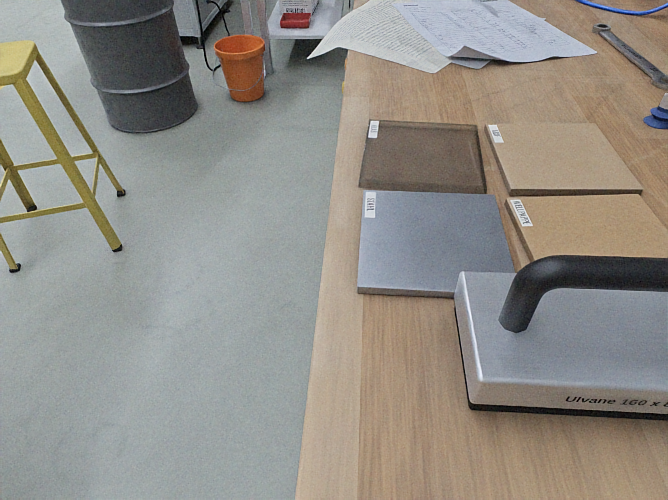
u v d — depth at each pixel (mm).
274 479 1112
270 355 1360
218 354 1367
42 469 1141
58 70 2857
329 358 309
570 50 664
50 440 1192
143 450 1169
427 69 628
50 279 1598
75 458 1158
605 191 422
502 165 450
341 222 407
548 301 288
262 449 1164
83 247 1710
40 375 1329
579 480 251
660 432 268
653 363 256
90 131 2316
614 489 247
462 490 248
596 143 474
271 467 1132
